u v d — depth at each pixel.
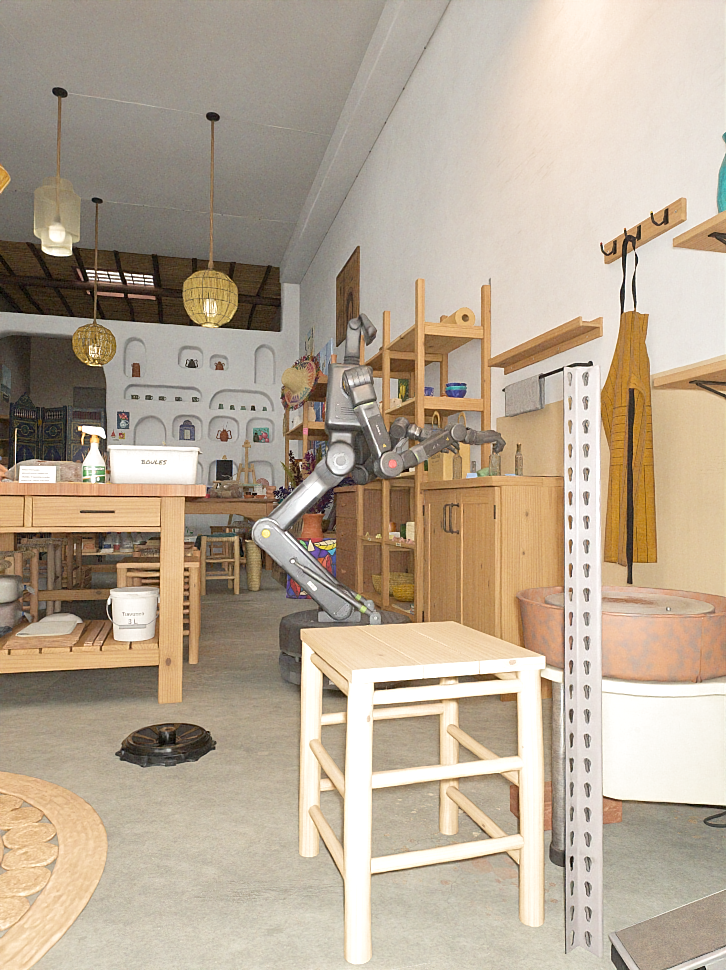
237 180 6.614
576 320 2.447
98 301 10.614
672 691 1.168
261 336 8.864
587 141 2.566
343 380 2.444
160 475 2.368
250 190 6.822
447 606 2.862
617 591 1.574
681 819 1.500
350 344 2.681
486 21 3.454
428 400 3.258
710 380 1.644
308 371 5.463
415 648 1.192
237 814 1.511
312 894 1.202
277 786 1.663
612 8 2.425
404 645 1.217
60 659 2.281
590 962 1.027
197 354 8.812
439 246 4.051
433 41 4.200
